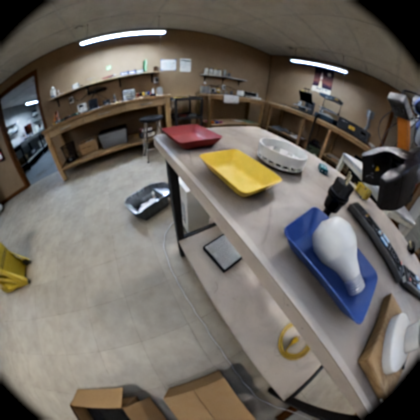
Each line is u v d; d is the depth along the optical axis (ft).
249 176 0.932
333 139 6.655
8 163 3.596
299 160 0.908
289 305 0.425
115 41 3.405
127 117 7.091
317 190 0.903
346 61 2.525
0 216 3.534
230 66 7.172
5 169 3.566
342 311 0.314
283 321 1.727
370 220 0.597
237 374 1.552
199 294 2.745
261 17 2.210
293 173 1.043
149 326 2.205
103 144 6.175
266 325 1.719
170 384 1.396
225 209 0.726
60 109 4.444
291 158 0.906
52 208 4.252
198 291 2.790
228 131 1.727
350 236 0.363
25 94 3.922
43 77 2.452
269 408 0.847
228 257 2.507
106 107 4.652
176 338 2.090
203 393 1.056
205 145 1.261
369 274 0.358
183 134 1.541
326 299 0.390
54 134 3.979
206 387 1.137
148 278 2.921
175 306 2.544
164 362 1.722
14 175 4.310
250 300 2.032
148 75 5.863
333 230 0.406
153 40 4.286
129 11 1.590
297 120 8.738
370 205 0.841
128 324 2.167
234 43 5.791
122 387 1.054
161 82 6.510
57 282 2.418
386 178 0.331
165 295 2.691
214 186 0.855
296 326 0.399
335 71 3.964
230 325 1.763
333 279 0.439
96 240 3.477
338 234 0.386
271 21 2.308
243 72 7.797
